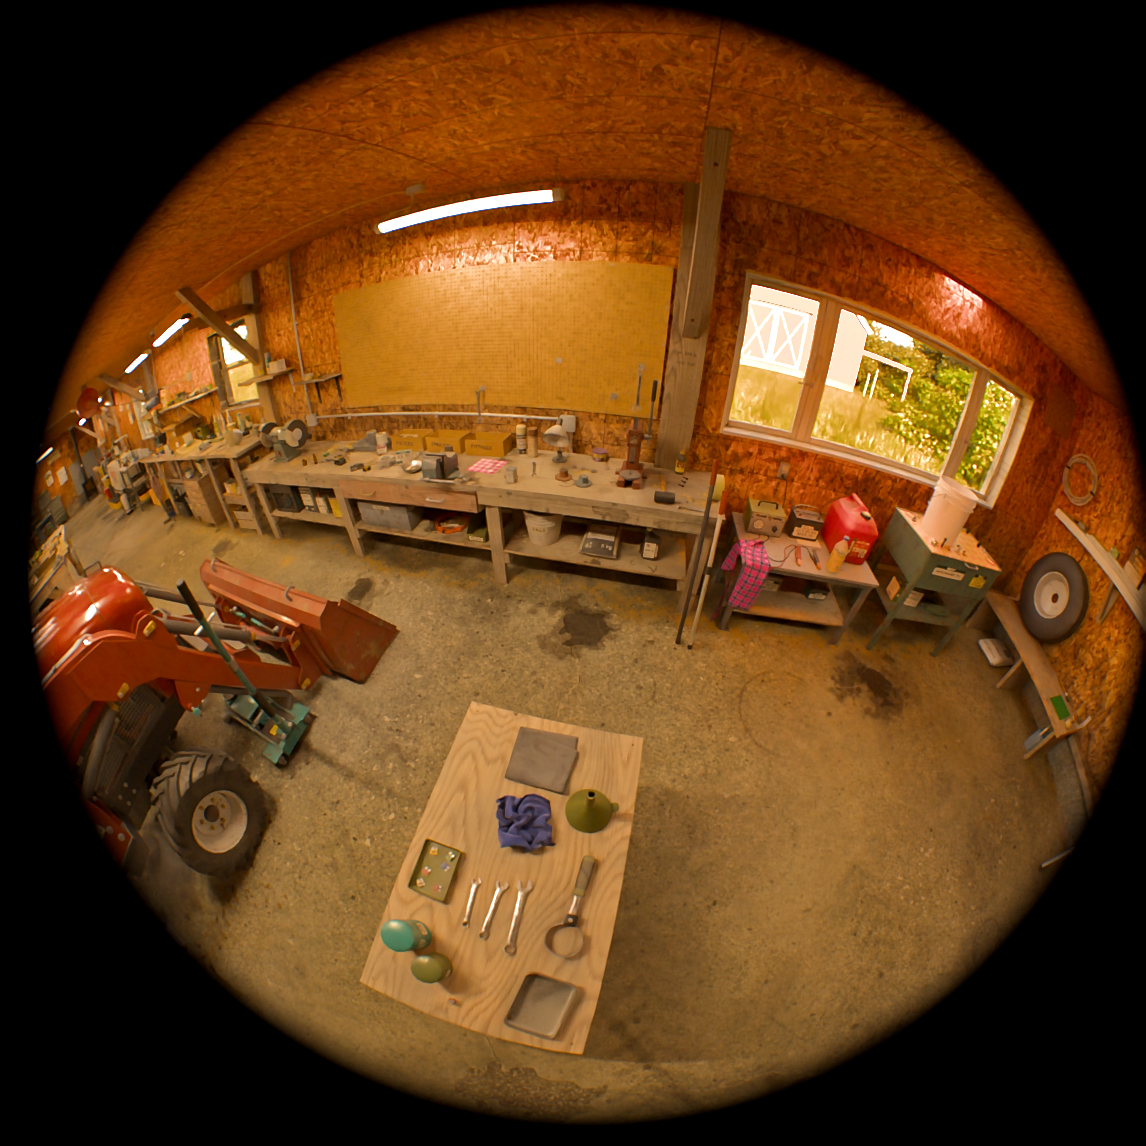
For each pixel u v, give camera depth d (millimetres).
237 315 1872
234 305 1946
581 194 1448
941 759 1455
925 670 2008
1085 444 1076
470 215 1577
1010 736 1417
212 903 618
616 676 2036
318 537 2927
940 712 1718
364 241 1681
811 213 1239
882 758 1548
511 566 2742
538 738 1001
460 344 2113
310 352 2257
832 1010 537
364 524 2580
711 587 2660
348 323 2067
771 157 783
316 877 985
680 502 2012
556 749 980
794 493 2341
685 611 2128
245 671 1231
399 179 1071
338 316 2033
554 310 1906
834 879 1086
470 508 2180
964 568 1609
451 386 2308
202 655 988
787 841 1281
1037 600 1654
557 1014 415
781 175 922
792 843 1269
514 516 2721
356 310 2002
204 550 2678
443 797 843
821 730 1737
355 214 1406
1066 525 1304
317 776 1377
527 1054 530
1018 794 1053
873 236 1191
